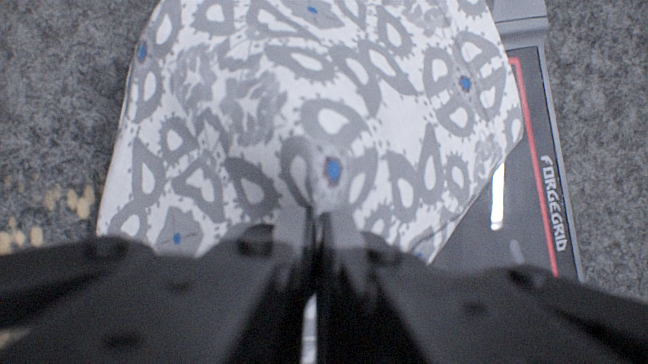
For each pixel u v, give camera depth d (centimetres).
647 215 24.9
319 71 12.6
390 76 15.4
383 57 15.7
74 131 20.8
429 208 15.9
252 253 6.3
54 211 20.9
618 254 24.8
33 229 20.8
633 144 24.4
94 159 20.9
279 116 11.4
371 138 12.5
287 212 9.8
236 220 12.9
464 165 17.5
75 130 20.8
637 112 24.3
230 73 13.1
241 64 13.0
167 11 15.7
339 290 6.6
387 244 6.7
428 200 15.8
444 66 17.6
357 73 13.8
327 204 10.2
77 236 21.1
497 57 18.8
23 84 20.3
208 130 13.5
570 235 20.3
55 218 20.9
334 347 6.6
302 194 10.8
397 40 16.7
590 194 24.3
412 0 17.7
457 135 17.3
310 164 10.5
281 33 13.6
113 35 20.7
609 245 24.7
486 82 18.5
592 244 24.5
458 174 17.2
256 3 14.7
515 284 5.9
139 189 16.3
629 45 24.0
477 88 18.2
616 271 24.8
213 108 13.3
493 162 18.7
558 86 23.7
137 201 16.3
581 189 24.2
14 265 5.1
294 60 12.7
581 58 23.7
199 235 13.8
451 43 17.9
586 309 5.2
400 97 15.2
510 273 6.1
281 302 5.1
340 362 6.4
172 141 15.1
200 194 14.0
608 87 24.0
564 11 23.4
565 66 23.6
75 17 20.4
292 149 10.9
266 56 12.8
